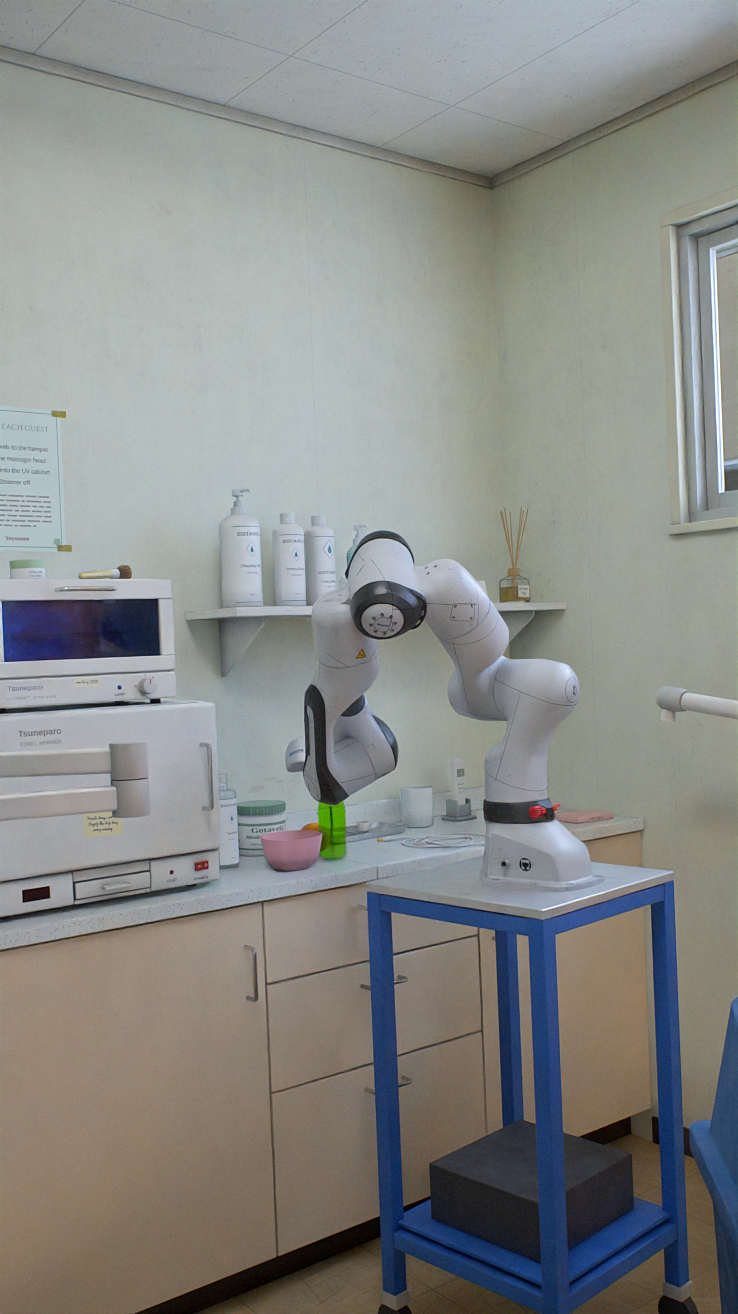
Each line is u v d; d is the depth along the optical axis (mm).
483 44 2586
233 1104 2306
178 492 2751
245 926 2328
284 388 2928
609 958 2940
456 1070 2641
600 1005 2918
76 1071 2118
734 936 2814
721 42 2620
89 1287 2126
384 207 3121
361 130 2994
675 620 2912
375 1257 2511
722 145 2757
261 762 2873
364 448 3071
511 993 2434
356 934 2485
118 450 2664
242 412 2856
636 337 2971
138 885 2244
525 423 3280
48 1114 2086
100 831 2189
